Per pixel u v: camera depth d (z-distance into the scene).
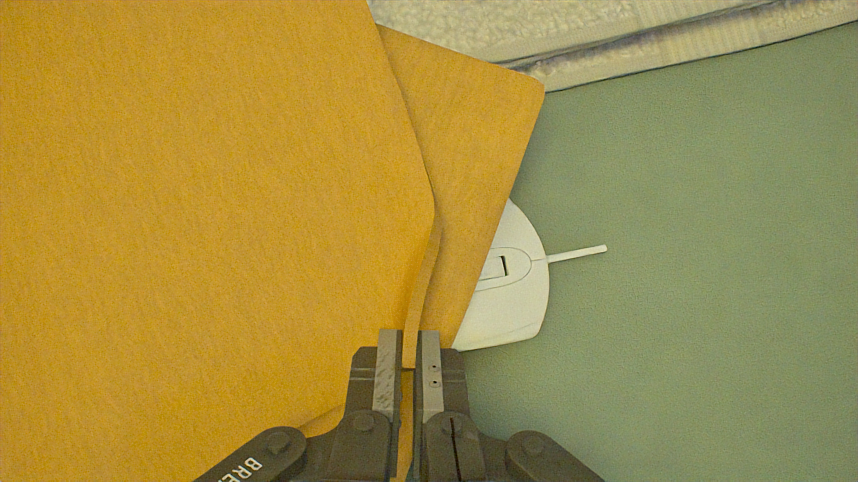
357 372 0.168
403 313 0.183
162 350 0.170
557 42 0.233
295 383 0.184
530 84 0.212
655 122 0.256
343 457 0.134
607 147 0.253
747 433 0.240
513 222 0.227
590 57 0.253
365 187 0.190
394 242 0.192
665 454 0.236
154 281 0.172
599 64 0.253
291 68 0.187
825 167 0.260
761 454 0.239
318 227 0.187
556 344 0.239
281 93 0.185
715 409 0.240
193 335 0.173
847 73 0.268
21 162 0.171
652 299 0.245
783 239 0.254
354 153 0.190
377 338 0.191
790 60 0.267
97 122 0.173
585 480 0.133
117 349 0.167
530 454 0.138
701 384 0.241
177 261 0.174
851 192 0.260
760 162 0.258
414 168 0.192
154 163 0.175
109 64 0.175
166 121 0.176
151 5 0.180
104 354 0.166
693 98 0.260
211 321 0.175
